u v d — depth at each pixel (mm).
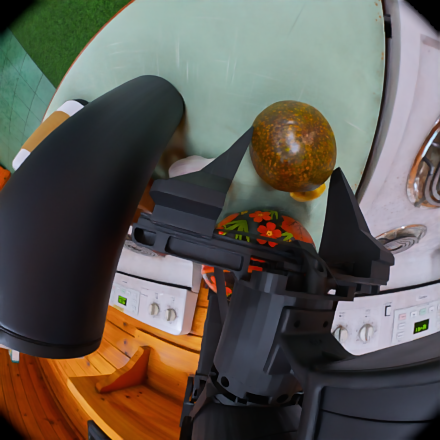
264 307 60
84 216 50
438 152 85
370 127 104
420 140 77
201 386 221
